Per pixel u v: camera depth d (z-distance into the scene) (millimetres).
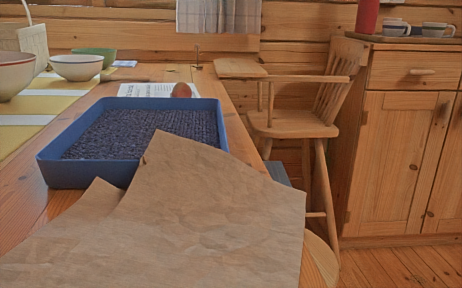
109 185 459
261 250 358
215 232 383
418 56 1250
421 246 1596
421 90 1319
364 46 1179
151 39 1486
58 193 455
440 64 1271
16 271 320
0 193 450
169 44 1501
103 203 433
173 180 445
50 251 347
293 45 1583
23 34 1015
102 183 456
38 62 1174
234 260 341
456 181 1467
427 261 1499
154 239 368
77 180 457
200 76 1257
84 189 467
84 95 943
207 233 381
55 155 504
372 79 1261
